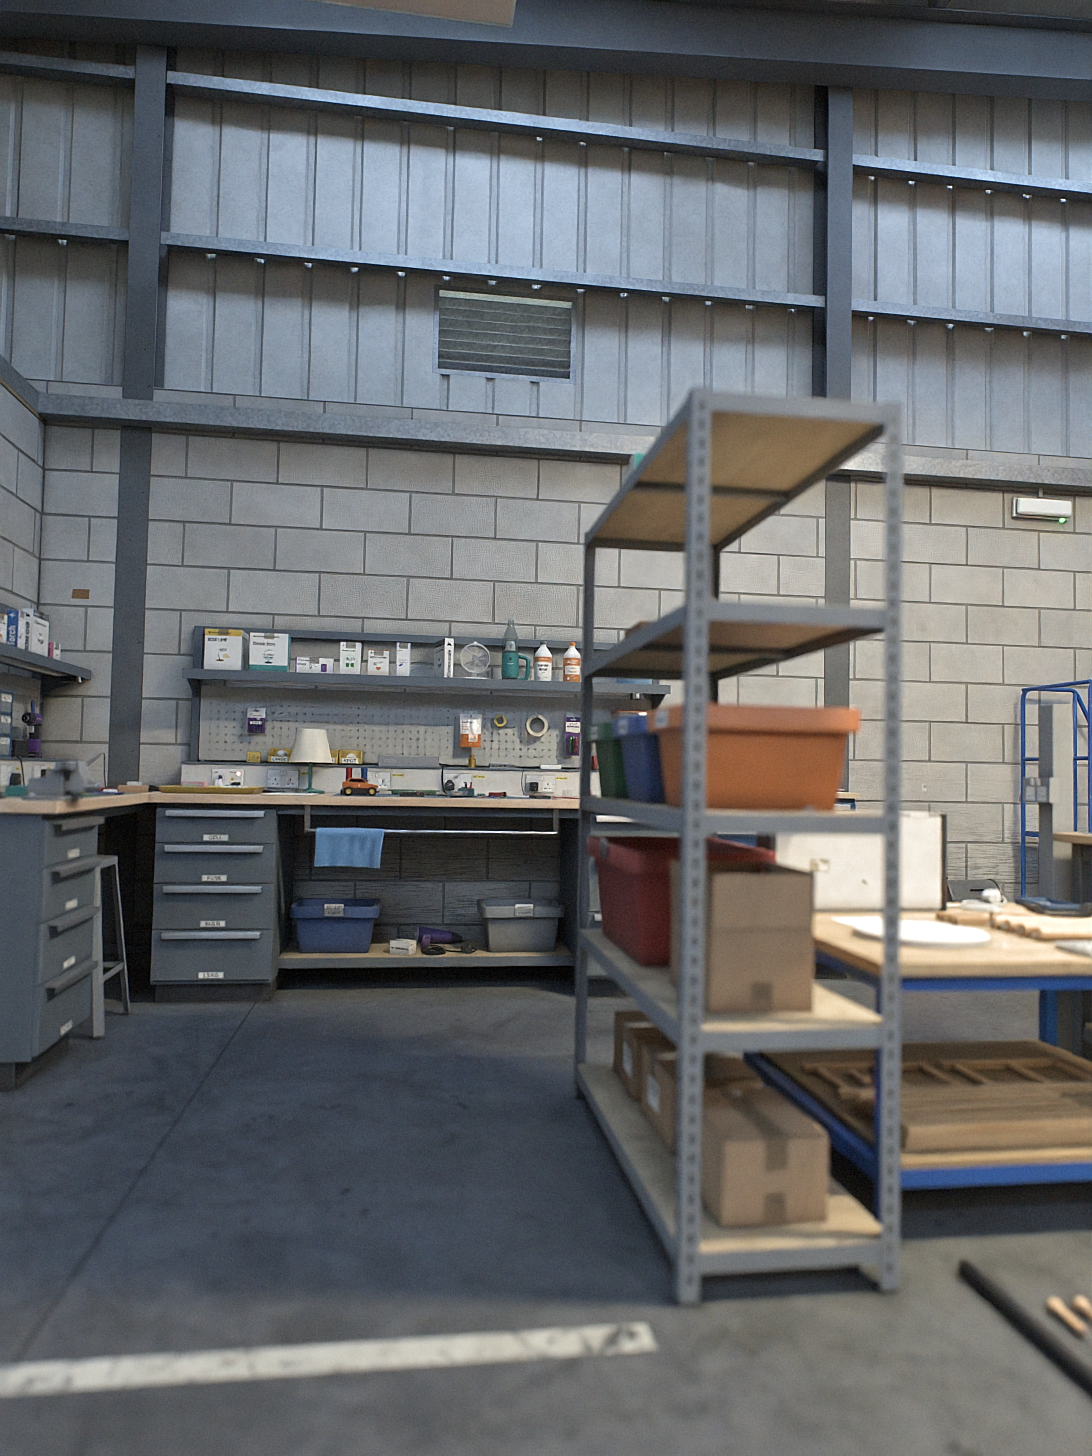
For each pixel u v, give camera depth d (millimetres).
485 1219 2155
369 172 5187
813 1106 2474
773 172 5531
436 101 5256
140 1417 1478
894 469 1949
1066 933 2381
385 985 4475
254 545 4828
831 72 5275
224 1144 2553
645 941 2437
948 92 5484
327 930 4394
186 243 4864
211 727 4714
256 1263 1944
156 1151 2503
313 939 4389
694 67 5186
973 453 5429
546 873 4979
